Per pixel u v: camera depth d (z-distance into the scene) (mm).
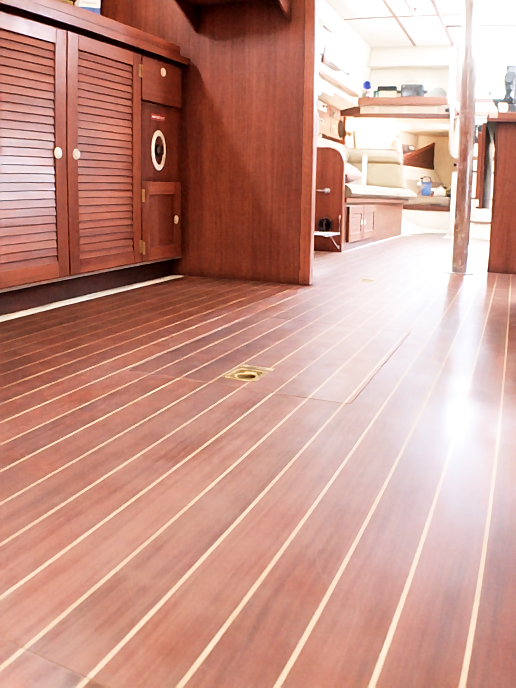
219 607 489
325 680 407
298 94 2144
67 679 397
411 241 4691
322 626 467
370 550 577
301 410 965
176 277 2435
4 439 818
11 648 423
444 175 7720
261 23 2137
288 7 2058
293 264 2293
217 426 893
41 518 618
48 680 394
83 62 1757
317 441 844
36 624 453
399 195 4721
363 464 771
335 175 3526
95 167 1886
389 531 611
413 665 420
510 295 2164
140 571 536
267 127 2218
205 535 601
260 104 2209
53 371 1143
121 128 1985
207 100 2289
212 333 1480
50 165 1693
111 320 1610
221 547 580
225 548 579
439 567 546
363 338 1455
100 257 1962
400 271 2769
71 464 751
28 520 612
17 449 787
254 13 2139
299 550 577
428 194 6307
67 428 867
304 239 2242
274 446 825
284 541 593
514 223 2748
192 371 1165
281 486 710
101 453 788
